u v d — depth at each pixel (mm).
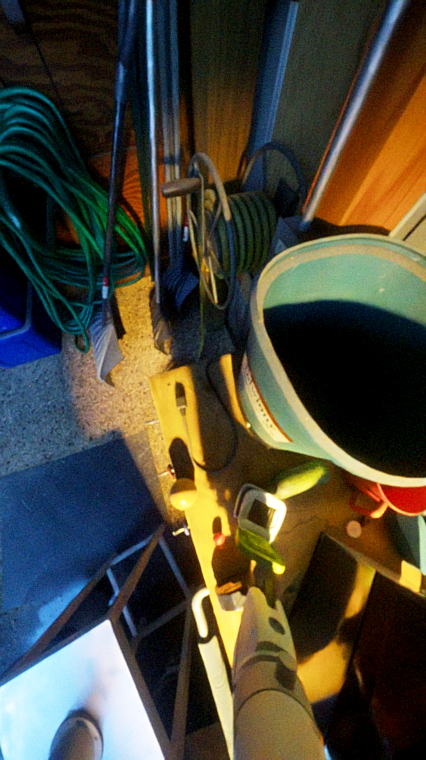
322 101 320
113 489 1201
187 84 762
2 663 896
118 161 596
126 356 1516
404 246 244
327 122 326
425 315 259
